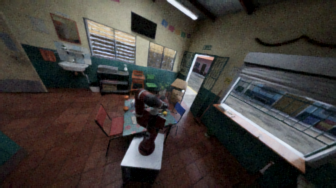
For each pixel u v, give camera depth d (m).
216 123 2.230
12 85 1.702
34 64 1.884
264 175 1.428
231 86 1.899
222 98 2.010
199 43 2.802
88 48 2.115
